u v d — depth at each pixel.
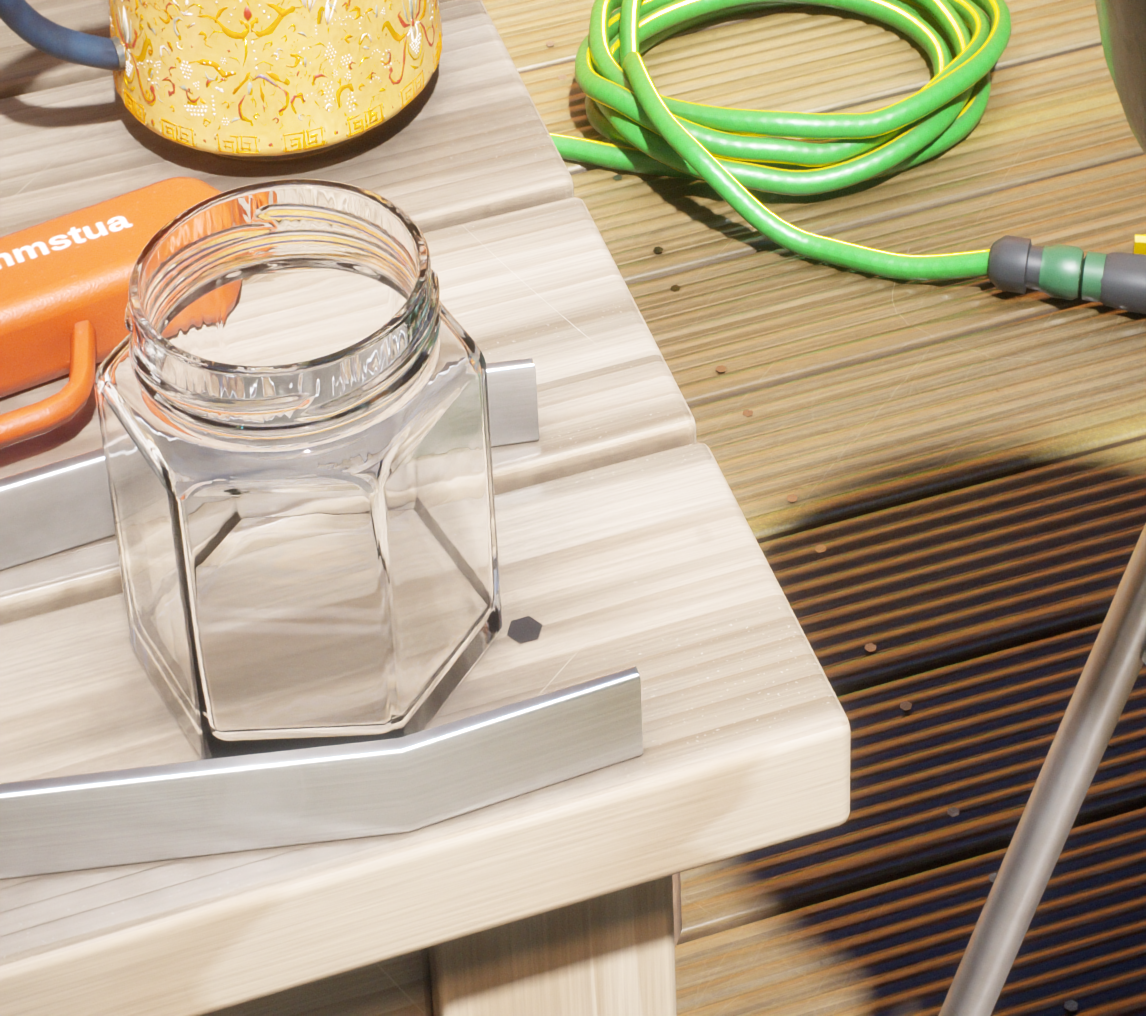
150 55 0.746
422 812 0.579
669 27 2.525
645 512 0.650
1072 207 2.325
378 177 0.754
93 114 0.783
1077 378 2.166
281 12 0.730
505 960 0.641
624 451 0.671
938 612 1.984
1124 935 1.764
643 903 0.646
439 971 0.640
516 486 0.667
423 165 0.757
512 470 0.665
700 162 2.284
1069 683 1.927
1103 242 2.289
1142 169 2.358
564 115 2.463
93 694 0.616
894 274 2.258
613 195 2.373
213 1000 0.580
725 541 0.641
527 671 0.614
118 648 0.626
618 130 2.371
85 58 0.752
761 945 1.772
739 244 2.313
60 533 0.647
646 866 0.599
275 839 0.578
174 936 0.570
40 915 0.570
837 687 1.936
